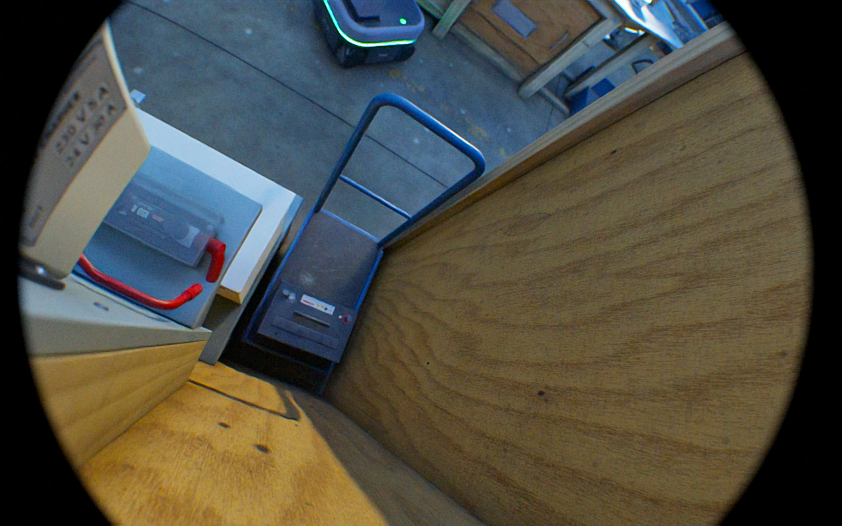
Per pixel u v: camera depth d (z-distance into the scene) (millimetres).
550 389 413
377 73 1700
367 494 350
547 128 2206
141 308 300
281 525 210
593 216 489
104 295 238
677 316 316
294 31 1539
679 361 295
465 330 644
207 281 356
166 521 154
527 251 592
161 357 258
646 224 399
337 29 1458
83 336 111
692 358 285
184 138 638
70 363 107
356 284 1321
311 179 1456
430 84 1837
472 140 1894
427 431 594
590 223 488
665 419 281
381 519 292
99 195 154
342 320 1087
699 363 278
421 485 480
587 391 367
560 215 558
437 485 501
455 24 1930
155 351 231
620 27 2737
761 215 278
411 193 1661
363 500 326
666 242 364
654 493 257
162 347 247
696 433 253
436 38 1924
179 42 1297
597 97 2483
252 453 331
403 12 1530
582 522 297
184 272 348
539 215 611
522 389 453
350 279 1314
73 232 145
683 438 260
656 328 331
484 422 484
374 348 1035
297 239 1229
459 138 738
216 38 1370
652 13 1582
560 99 2334
